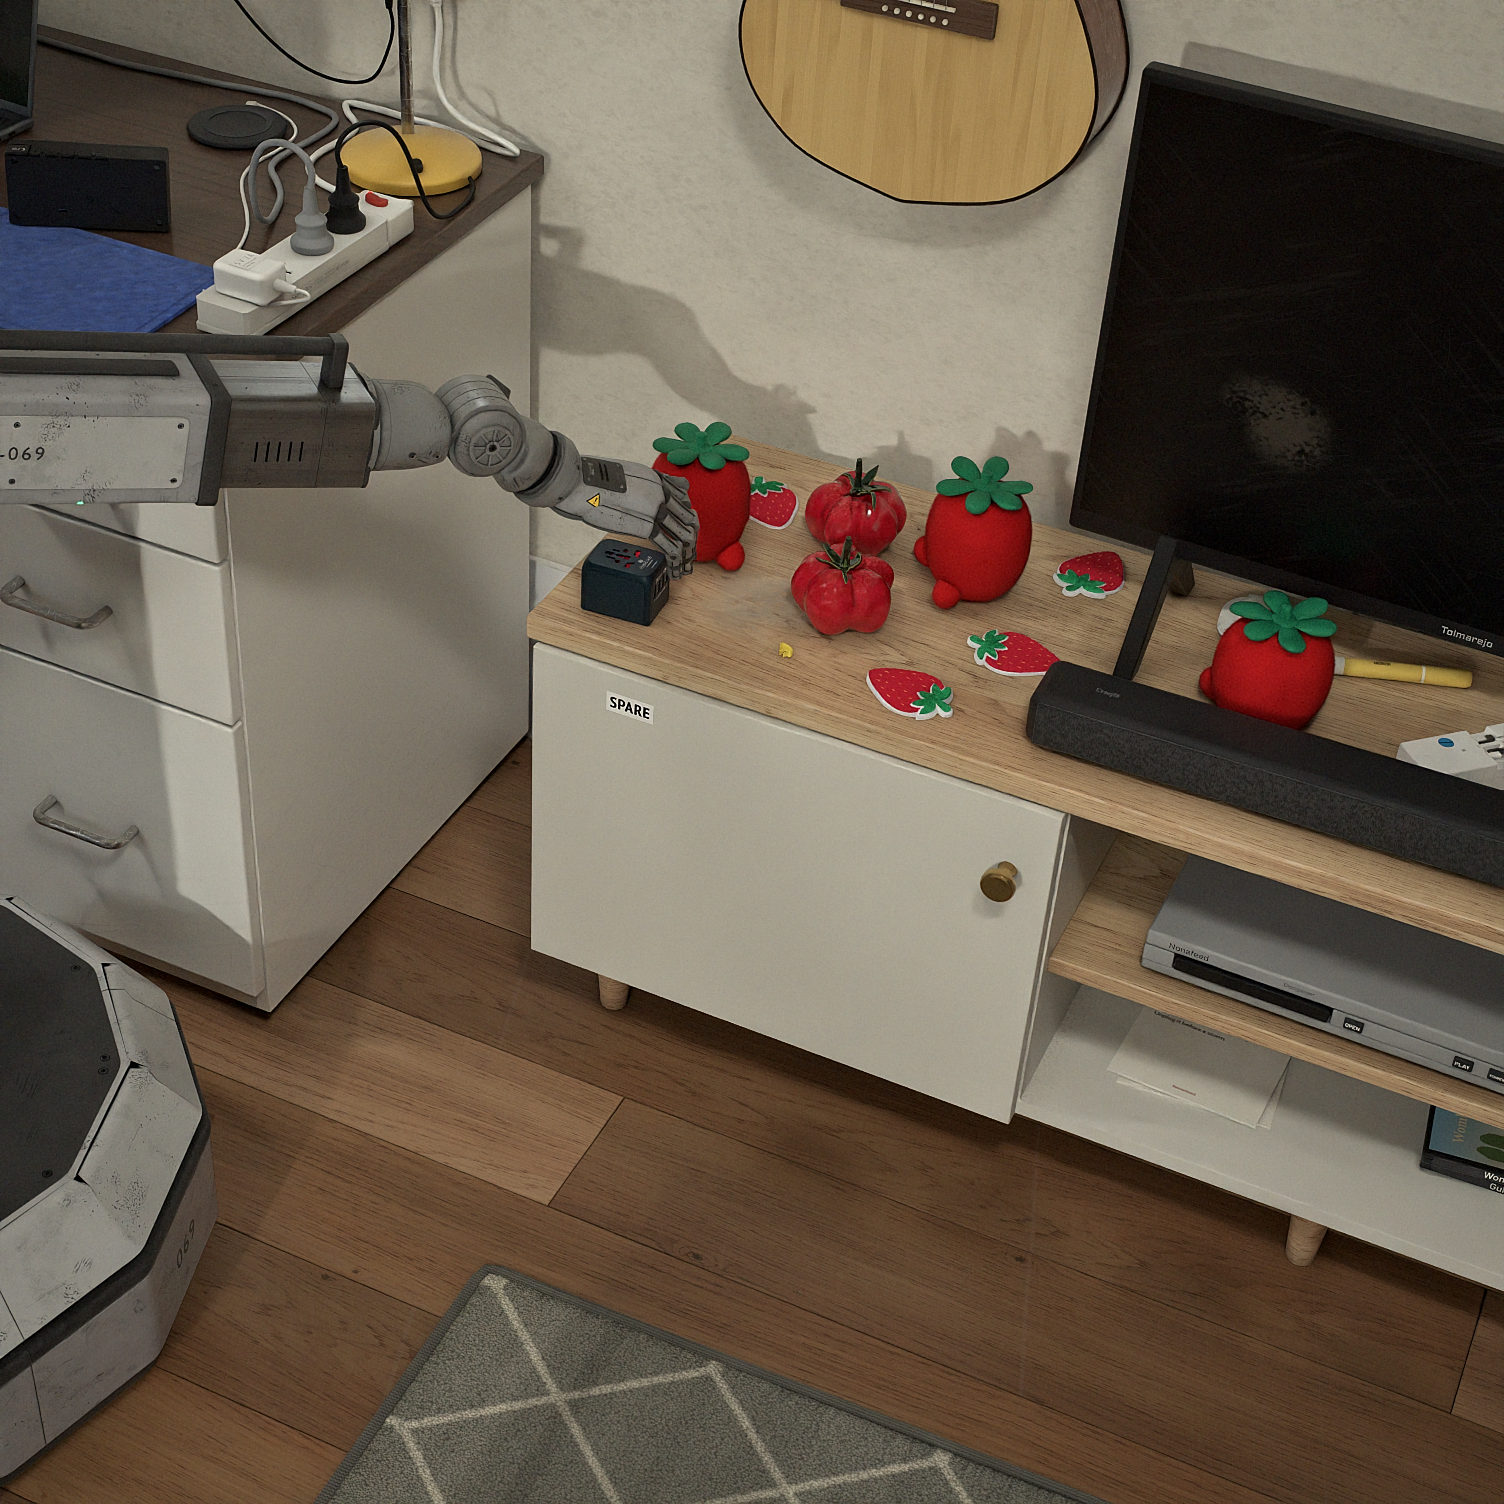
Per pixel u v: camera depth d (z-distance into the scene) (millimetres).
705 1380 2182
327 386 1932
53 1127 2040
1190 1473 2143
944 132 2151
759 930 2315
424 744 2616
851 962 2286
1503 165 1883
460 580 2574
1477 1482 2153
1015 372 2366
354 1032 2504
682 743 2226
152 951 2472
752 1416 2155
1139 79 2154
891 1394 2190
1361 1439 2182
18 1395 1965
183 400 1844
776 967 2332
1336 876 2008
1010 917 2173
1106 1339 2253
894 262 2356
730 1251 2308
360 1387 2161
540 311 2566
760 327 2461
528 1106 2437
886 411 2452
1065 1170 2414
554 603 2246
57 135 2399
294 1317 2217
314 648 2328
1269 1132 2307
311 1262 2268
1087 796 2071
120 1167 2042
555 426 2640
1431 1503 2133
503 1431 2127
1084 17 2043
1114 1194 2393
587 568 2211
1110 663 2224
